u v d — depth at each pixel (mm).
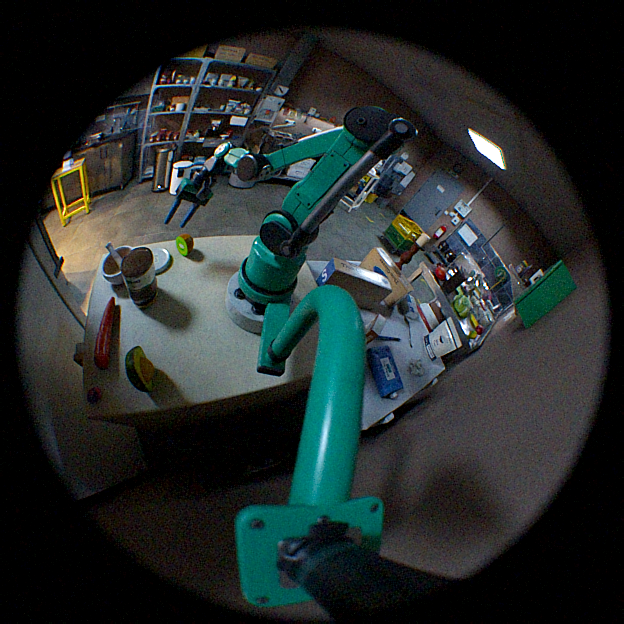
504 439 150
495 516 54
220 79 906
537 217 1483
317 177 209
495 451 144
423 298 2888
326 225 2669
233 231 1874
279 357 278
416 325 840
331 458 68
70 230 827
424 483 191
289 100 1702
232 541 150
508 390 267
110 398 209
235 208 2084
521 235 2150
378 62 791
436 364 780
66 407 199
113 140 691
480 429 230
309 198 229
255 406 652
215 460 914
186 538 136
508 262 2614
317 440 74
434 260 3953
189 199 297
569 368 114
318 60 986
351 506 57
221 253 481
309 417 84
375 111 105
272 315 350
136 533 99
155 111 807
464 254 3302
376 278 642
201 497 359
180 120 1305
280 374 316
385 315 767
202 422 671
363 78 1363
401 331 767
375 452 443
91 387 190
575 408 60
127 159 1184
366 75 1293
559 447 51
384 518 152
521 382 243
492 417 232
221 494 388
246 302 391
